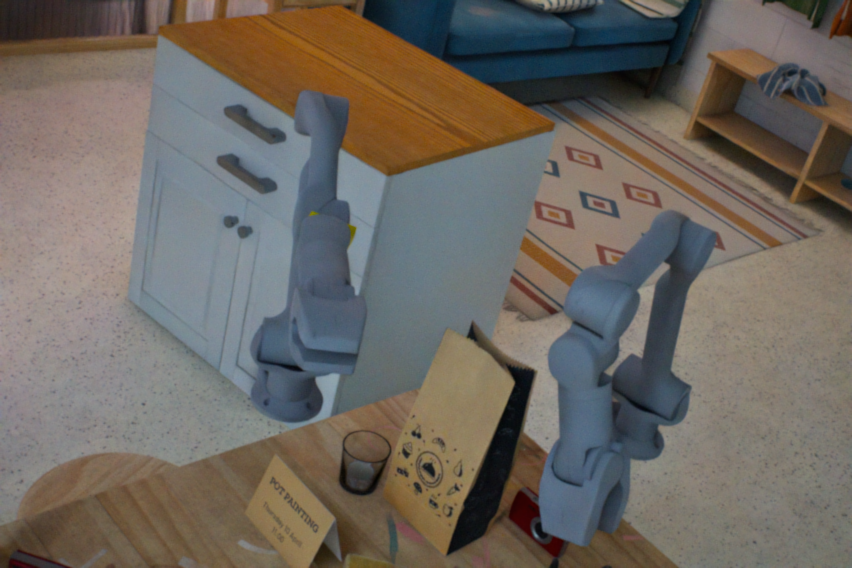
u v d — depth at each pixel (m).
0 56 4.186
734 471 3.163
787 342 3.858
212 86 2.671
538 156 2.869
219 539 1.444
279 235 2.666
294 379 1.652
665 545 2.830
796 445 3.348
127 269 3.249
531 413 3.153
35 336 2.899
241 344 2.879
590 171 4.637
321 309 1.342
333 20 3.066
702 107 5.156
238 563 1.419
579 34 4.822
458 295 2.919
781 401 3.532
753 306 4.015
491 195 2.787
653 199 4.559
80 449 2.604
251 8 5.246
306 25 2.983
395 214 2.505
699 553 2.837
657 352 1.679
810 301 4.160
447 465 1.483
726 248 4.348
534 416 3.145
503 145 2.710
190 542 1.428
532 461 1.734
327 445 1.647
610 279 1.323
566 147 4.785
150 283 3.041
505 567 1.530
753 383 3.580
